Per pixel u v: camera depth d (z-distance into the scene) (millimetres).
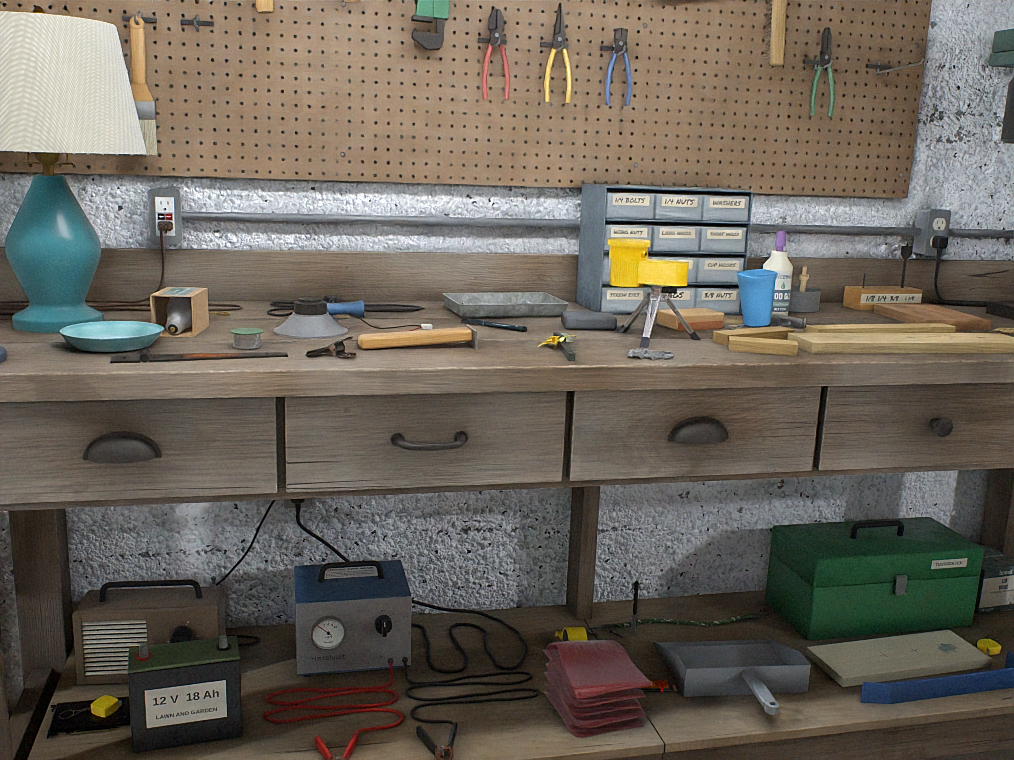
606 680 1755
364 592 1894
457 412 1466
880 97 2145
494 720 1774
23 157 1790
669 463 1566
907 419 1649
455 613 2180
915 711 1853
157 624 1822
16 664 2036
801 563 2129
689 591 2361
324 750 1636
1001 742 1913
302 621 1855
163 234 1854
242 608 2119
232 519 2066
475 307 1827
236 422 1395
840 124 2139
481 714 1792
